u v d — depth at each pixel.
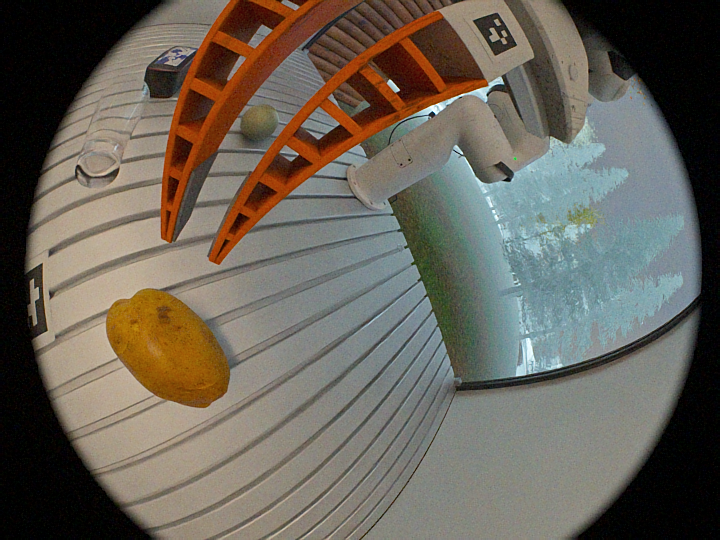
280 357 0.209
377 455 0.250
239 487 0.108
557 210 8.330
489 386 0.443
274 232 0.249
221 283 0.184
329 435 0.213
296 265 0.262
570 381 0.277
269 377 0.192
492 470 0.211
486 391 0.440
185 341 0.096
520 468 0.178
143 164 0.121
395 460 0.277
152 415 0.085
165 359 0.079
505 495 0.141
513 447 0.234
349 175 0.396
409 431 0.320
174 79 0.110
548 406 0.267
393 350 0.354
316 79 0.461
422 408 0.369
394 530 0.155
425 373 0.410
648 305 3.093
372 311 0.344
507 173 0.274
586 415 0.168
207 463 0.101
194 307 0.156
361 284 0.343
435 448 0.338
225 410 0.144
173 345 0.087
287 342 0.222
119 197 0.099
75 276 0.050
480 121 0.238
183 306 0.114
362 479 0.218
